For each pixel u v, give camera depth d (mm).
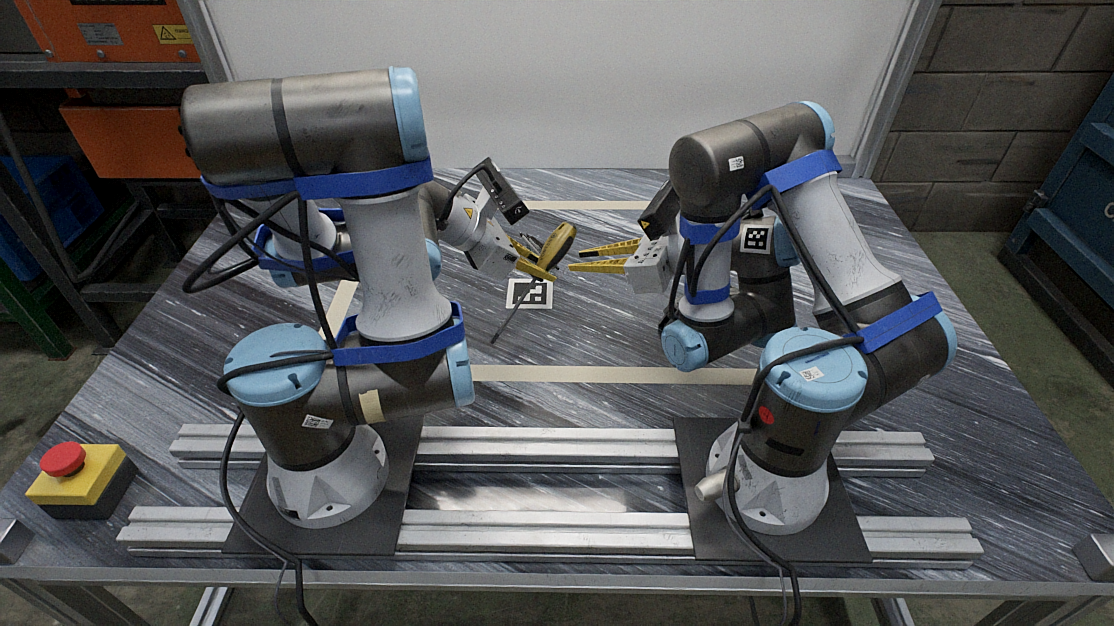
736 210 606
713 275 645
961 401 811
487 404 813
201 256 1064
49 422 1679
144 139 1450
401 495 661
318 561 653
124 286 1744
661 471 726
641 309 953
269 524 636
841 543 617
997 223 2303
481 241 775
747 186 595
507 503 703
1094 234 1811
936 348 575
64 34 1275
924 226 2314
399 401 556
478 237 775
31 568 655
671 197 742
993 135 2055
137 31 1269
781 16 1073
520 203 732
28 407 1719
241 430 734
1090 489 712
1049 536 670
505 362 870
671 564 648
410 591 1327
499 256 760
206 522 651
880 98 1136
